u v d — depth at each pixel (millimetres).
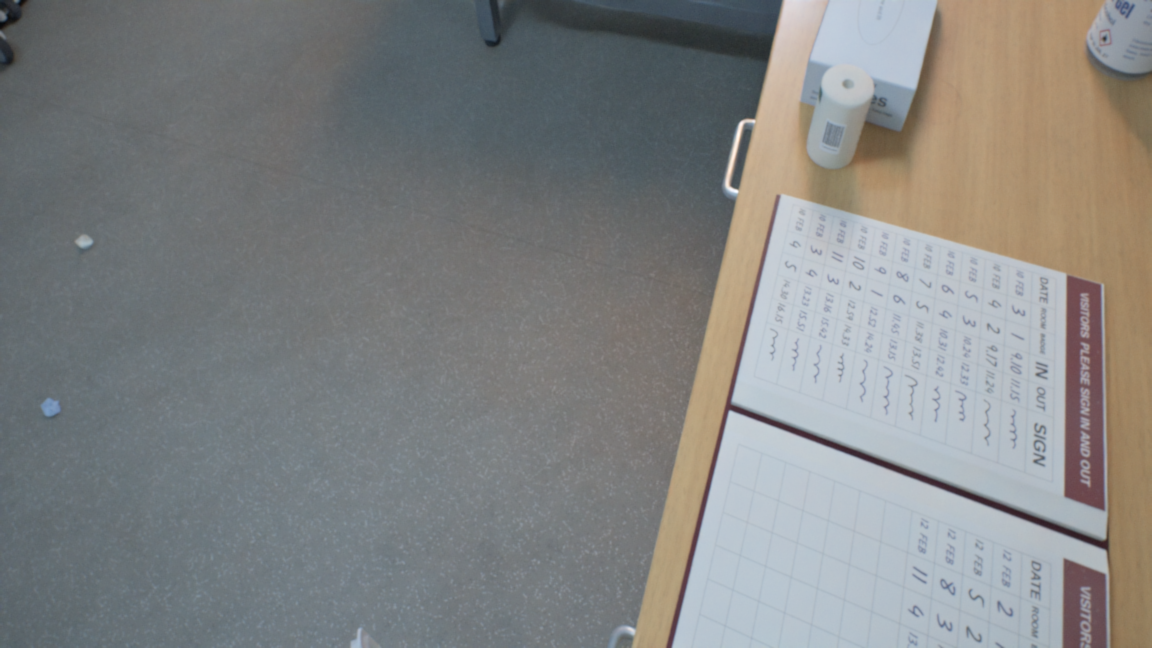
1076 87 749
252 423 1516
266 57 2088
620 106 1865
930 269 646
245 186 1848
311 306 1647
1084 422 566
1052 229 668
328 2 2187
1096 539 532
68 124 2025
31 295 1738
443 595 1310
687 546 559
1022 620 503
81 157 1955
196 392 1565
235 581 1357
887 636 506
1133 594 515
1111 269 642
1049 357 595
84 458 1512
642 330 1538
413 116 1916
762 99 782
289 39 2118
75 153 1965
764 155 743
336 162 1860
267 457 1475
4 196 1909
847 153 709
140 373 1601
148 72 2103
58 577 1392
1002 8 815
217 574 1367
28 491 1486
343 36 2103
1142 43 711
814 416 591
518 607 1288
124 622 1339
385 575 1337
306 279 1686
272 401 1537
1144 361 598
